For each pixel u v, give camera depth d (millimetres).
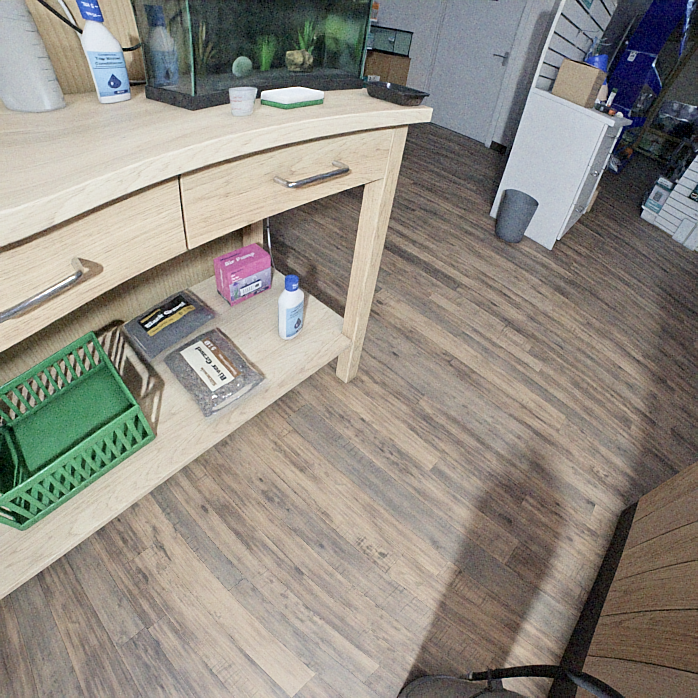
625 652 585
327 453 1095
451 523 992
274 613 772
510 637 770
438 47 3286
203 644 684
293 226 1887
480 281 1786
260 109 512
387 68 3379
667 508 781
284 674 670
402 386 1297
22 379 714
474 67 3192
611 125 1505
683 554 624
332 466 1070
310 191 624
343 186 680
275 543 897
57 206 294
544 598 845
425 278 1731
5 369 792
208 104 507
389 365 1352
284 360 1044
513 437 1212
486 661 726
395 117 612
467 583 875
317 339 1112
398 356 1386
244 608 767
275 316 1152
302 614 781
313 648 724
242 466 1028
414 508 1013
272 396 961
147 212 417
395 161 749
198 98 487
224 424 887
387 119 601
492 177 2890
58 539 612
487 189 2661
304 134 496
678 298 2168
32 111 479
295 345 1085
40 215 285
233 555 856
